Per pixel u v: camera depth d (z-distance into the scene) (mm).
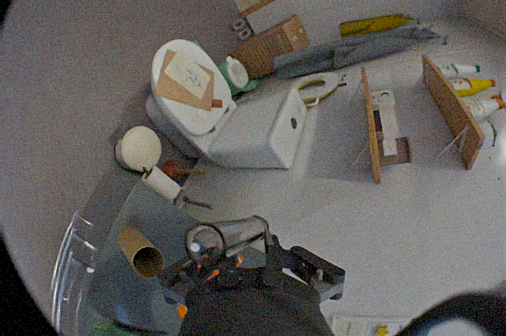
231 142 732
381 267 336
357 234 429
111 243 142
